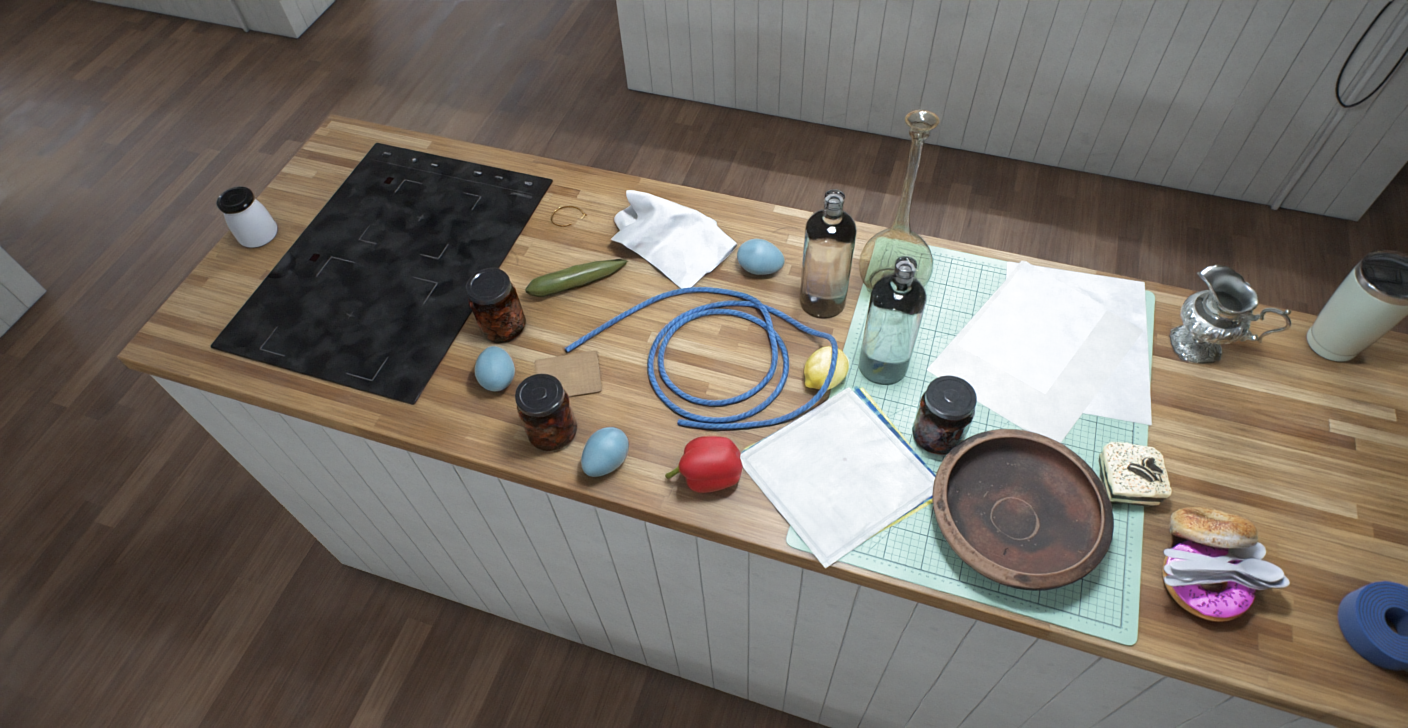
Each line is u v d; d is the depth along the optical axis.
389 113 3.180
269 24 3.465
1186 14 2.346
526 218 1.541
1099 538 1.093
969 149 2.926
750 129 3.045
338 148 1.679
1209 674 1.047
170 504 2.274
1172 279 2.574
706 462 1.162
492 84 3.255
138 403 2.468
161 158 3.086
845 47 2.766
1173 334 1.336
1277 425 1.240
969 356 1.329
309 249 1.518
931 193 2.825
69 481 2.328
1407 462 1.198
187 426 2.415
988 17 2.533
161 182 3.012
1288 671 1.045
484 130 3.102
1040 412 1.265
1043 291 1.395
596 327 1.396
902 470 1.217
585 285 1.449
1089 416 1.259
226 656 2.033
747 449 1.251
